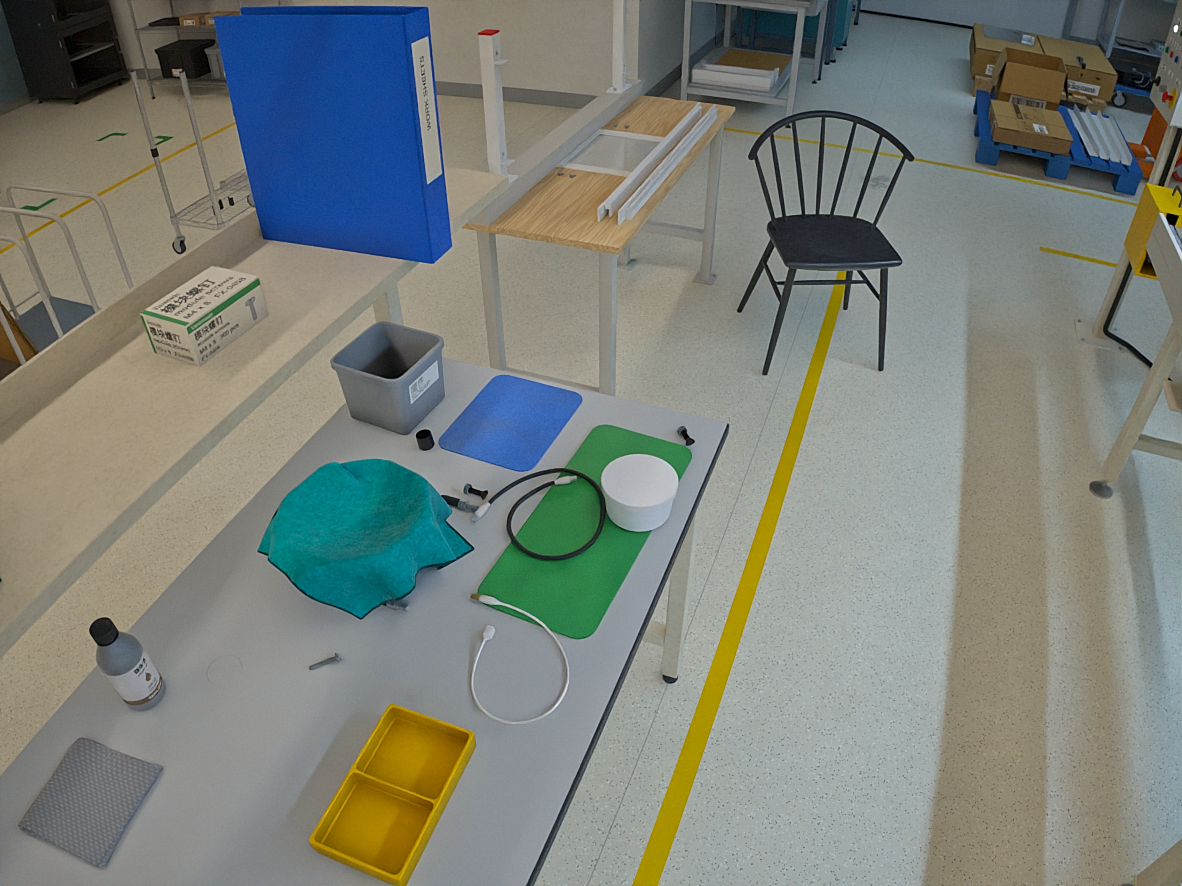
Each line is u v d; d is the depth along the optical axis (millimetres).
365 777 918
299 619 1126
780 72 5303
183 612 1130
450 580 1184
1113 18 7143
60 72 5758
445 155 4600
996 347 3064
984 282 3465
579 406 1500
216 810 902
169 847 861
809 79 5867
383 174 984
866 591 2150
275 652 1082
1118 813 1627
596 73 5050
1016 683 1911
